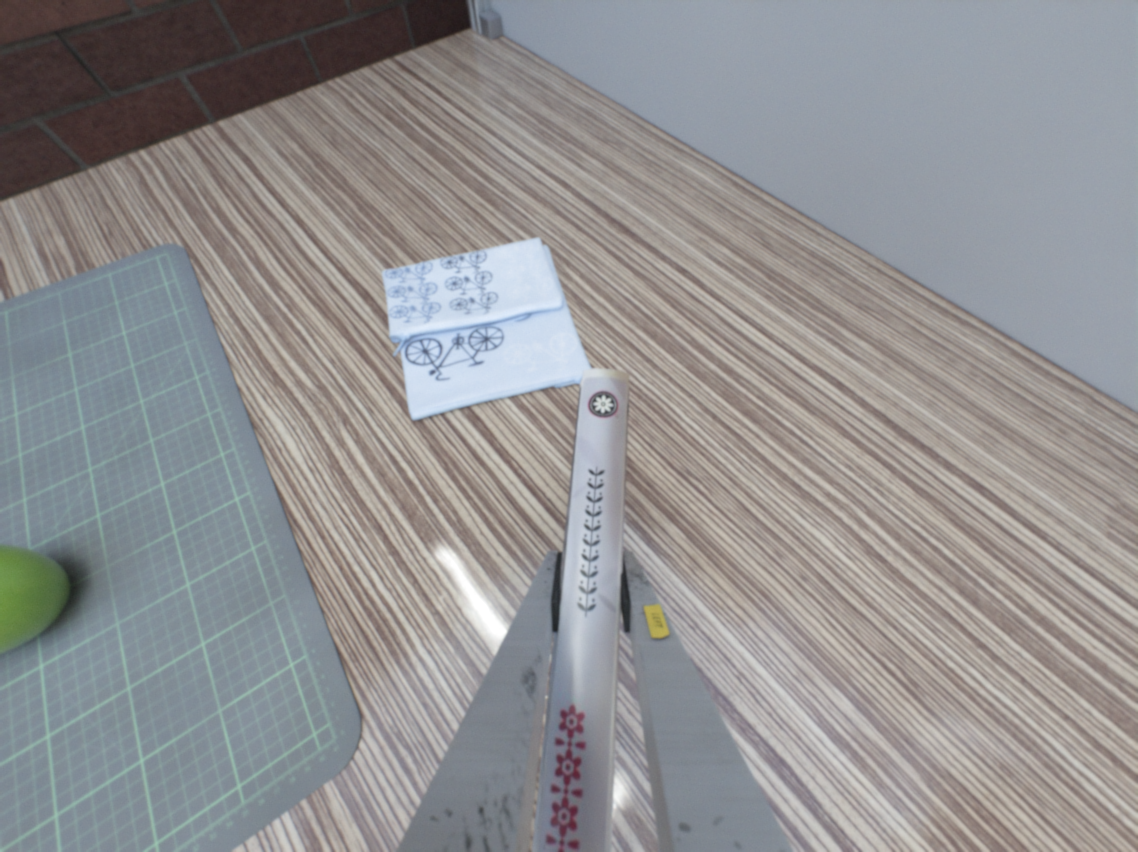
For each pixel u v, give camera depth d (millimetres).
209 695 291
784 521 350
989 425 392
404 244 495
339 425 388
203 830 259
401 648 307
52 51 602
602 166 564
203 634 307
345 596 322
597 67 622
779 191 529
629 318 447
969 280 436
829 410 398
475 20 715
